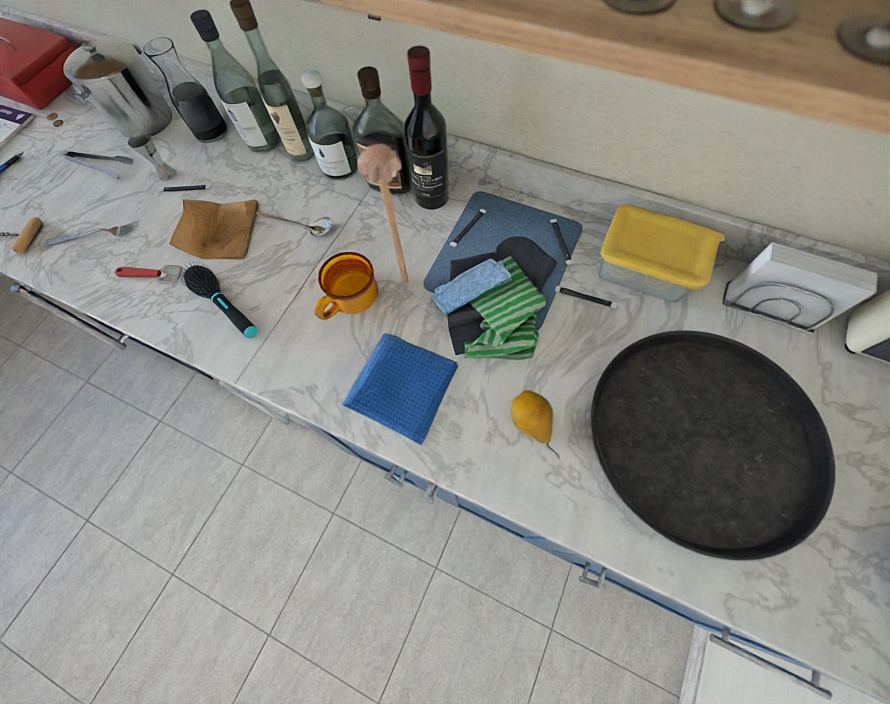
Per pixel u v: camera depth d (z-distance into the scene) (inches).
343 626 54.18
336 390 29.11
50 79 42.69
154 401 68.09
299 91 37.52
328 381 29.41
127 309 32.64
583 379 28.61
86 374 70.63
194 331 31.56
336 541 58.33
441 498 54.49
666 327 29.91
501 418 27.78
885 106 14.19
